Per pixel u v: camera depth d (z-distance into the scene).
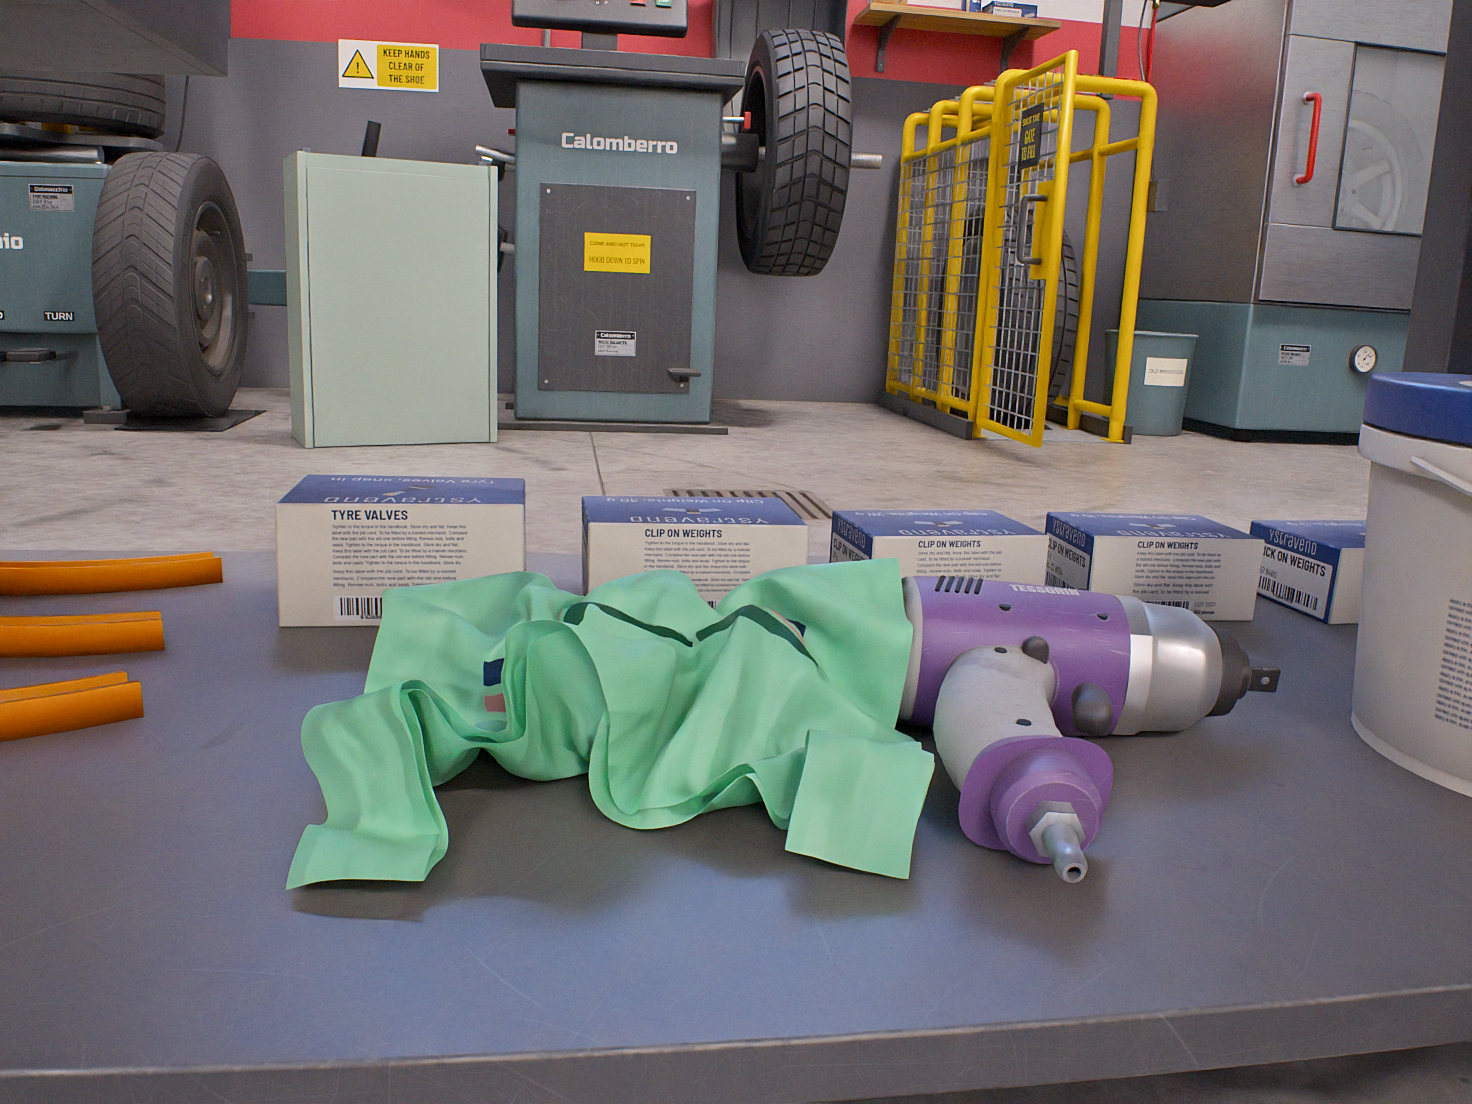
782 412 3.549
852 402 3.952
